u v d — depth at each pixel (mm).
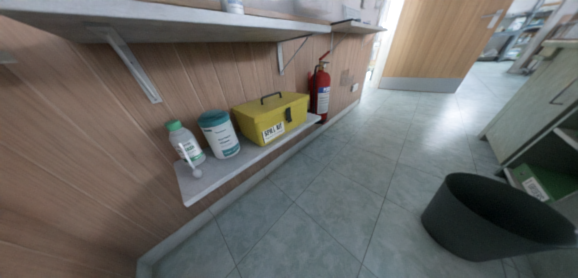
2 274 255
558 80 698
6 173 293
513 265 500
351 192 813
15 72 266
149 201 505
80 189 376
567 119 595
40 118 299
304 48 826
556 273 429
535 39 2531
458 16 1759
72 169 354
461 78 1976
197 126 538
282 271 542
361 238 612
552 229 403
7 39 251
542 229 421
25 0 139
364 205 739
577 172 631
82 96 328
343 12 982
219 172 444
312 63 933
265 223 705
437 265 517
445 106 1736
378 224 654
